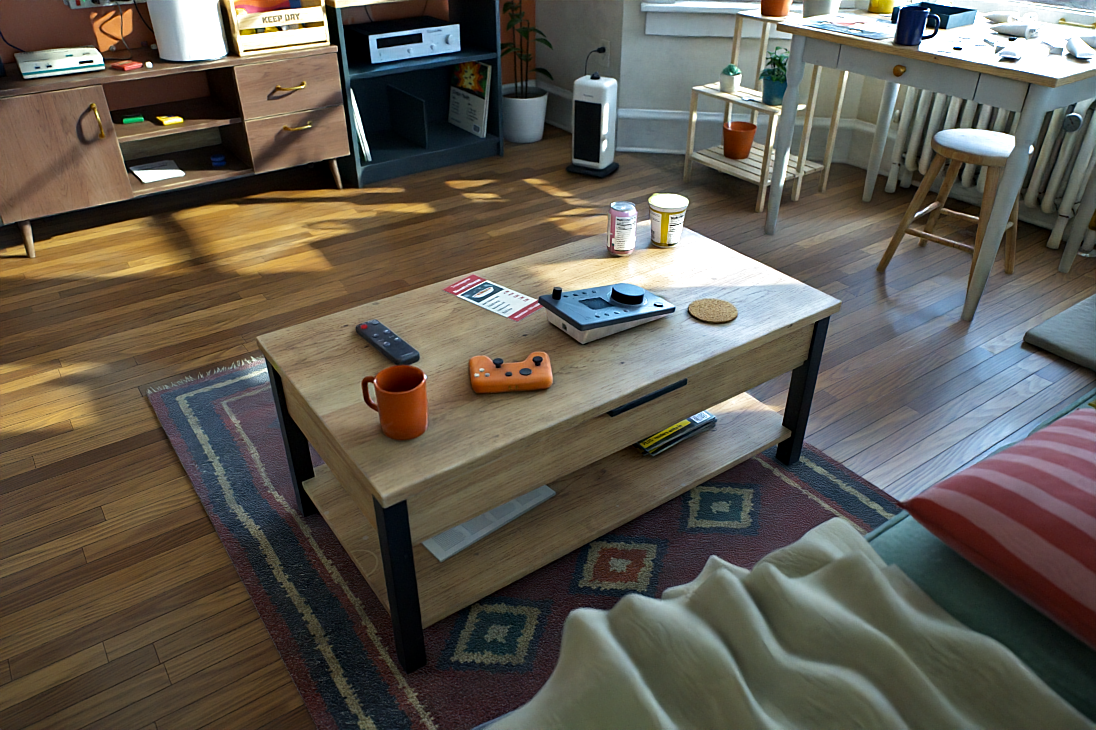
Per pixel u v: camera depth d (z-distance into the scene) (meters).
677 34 3.570
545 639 1.511
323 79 3.188
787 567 1.070
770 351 1.670
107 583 1.636
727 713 0.854
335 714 1.382
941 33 2.524
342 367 1.490
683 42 3.600
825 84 3.590
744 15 3.258
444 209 3.284
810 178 3.571
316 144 3.288
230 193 3.441
